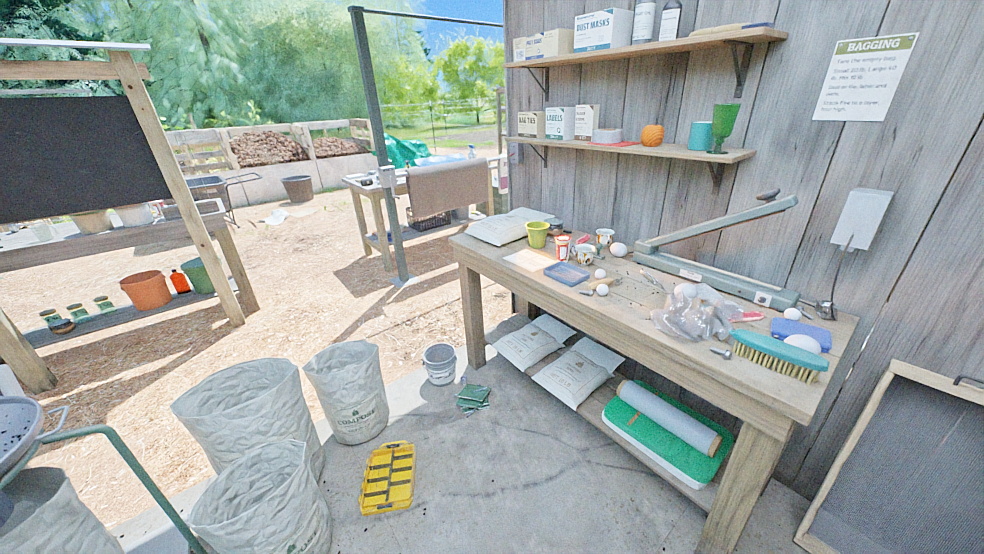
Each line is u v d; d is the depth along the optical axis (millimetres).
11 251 2022
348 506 1490
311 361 1639
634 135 1524
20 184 1923
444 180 3228
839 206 1087
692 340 1041
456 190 3345
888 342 1096
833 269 1145
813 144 1090
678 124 1373
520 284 1519
